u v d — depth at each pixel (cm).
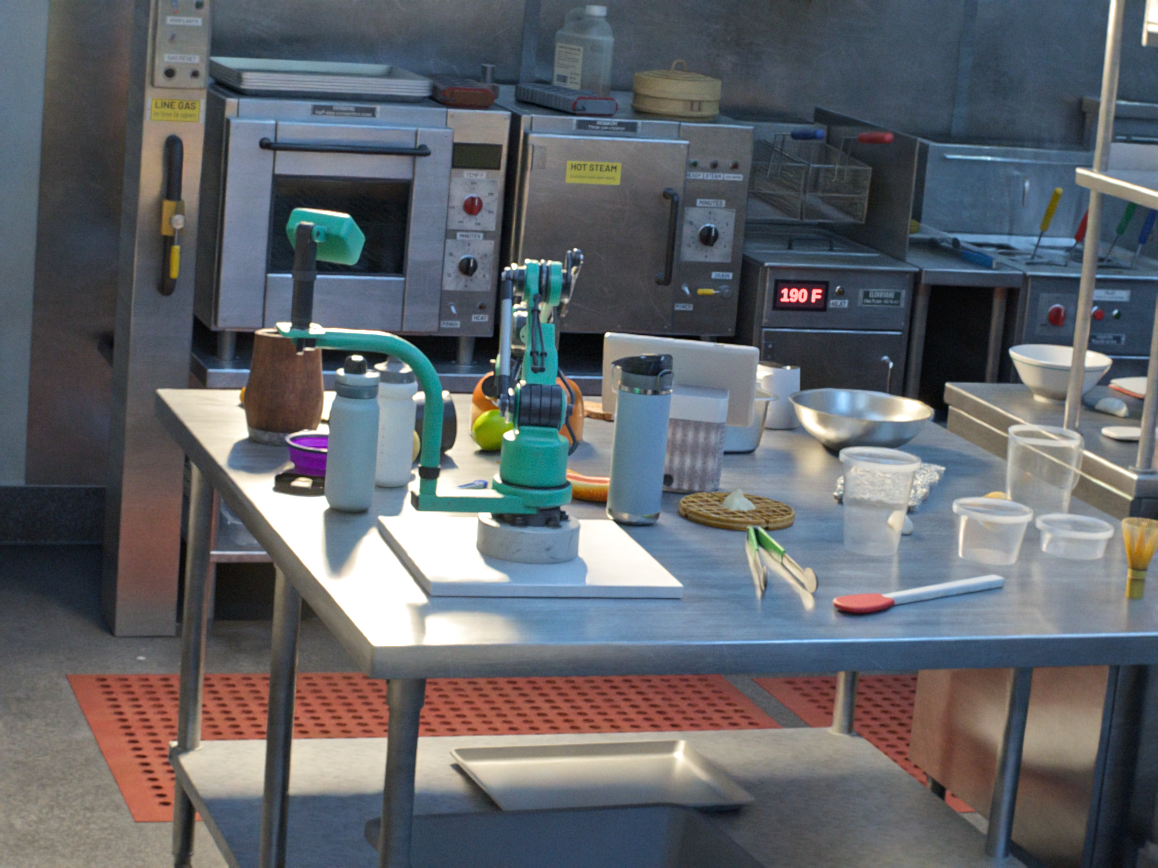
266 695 612.2
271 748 437.8
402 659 361.6
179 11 616.8
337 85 646.9
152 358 635.7
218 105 639.7
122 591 645.3
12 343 705.7
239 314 640.2
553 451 398.1
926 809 505.6
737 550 422.6
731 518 434.3
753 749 531.1
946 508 460.4
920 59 765.1
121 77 699.3
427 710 612.0
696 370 458.2
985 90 773.1
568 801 494.4
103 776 556.4
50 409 712.1
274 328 471.2
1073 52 779.0
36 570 695.1
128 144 639.1
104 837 524.2
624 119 663.5
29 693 602.1
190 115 626.1
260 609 679.7
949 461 495.5
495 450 474.0
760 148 731.3
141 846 521.5
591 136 656.7
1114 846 493.0
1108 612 405.2
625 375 428.0
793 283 680.1
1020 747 479.4
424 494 394.5
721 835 431.6
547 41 731.5
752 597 397.6
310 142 636.6
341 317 647.9
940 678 545.8
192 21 618.1
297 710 604.2
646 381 426.6
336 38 714.1
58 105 695.9
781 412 509.2
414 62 721.8
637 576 396.2
